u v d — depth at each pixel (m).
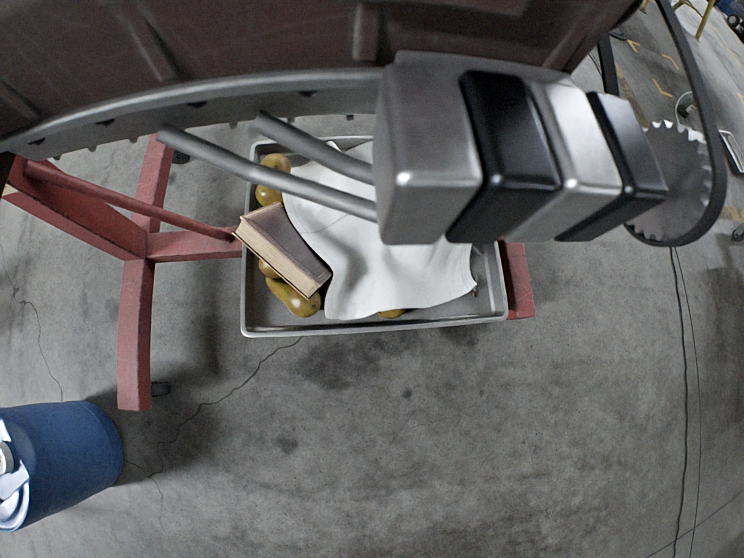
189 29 0.106
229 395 0.706
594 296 0.847
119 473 0.605
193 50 0.119
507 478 0.704
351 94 0.188
